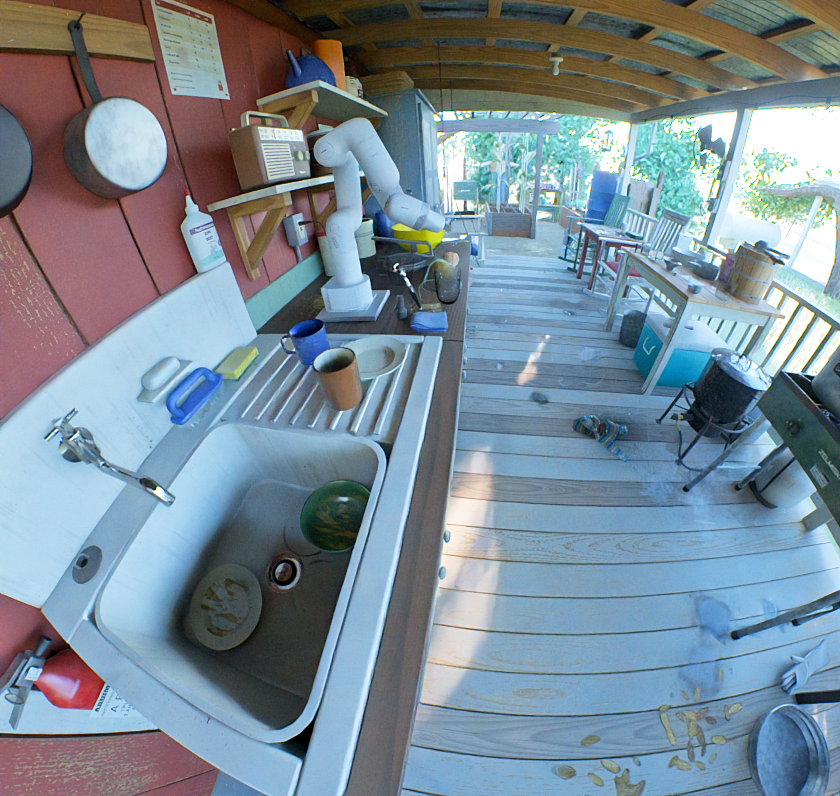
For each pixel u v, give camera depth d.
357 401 0.547
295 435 0.512
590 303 2.810
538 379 1.946
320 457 0.539
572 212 5.170
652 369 1.634
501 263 3.850
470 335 2.430
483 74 2.217
